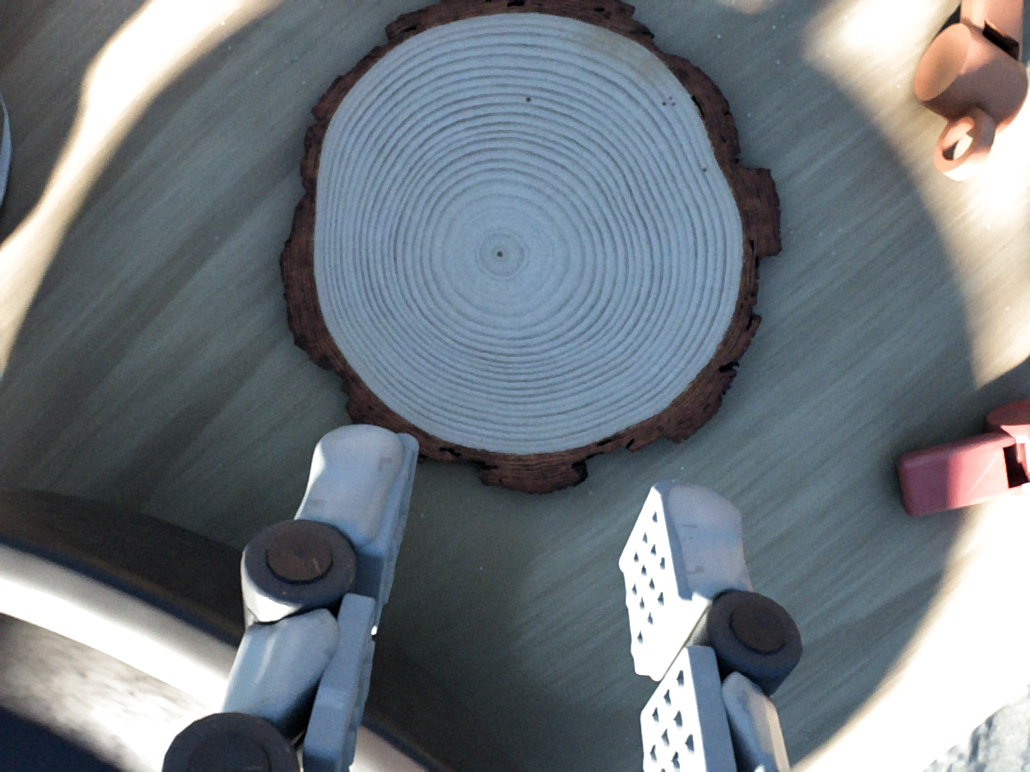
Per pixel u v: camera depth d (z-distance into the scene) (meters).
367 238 0.172
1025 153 0.178
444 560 0.194
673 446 0.190
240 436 0.187
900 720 0.209
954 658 0.205
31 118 0.170
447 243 0.173
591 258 0.174
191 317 0.181
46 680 0.175
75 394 0.184
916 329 0.186
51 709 0.181
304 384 0.185
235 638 0.097
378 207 0.171
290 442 0.187
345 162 0.169
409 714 0.109
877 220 0.180
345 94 0.166
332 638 0.075
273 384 0.185
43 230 0.175
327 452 0.097
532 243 0.173
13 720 0.179
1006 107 0.154
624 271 0.175
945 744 0.212
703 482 0.192
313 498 0.091
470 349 0.178
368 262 0.173
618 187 0.171
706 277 0.176
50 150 0.172
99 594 0.094
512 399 0.180
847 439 0.191
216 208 0.176
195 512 0.190
